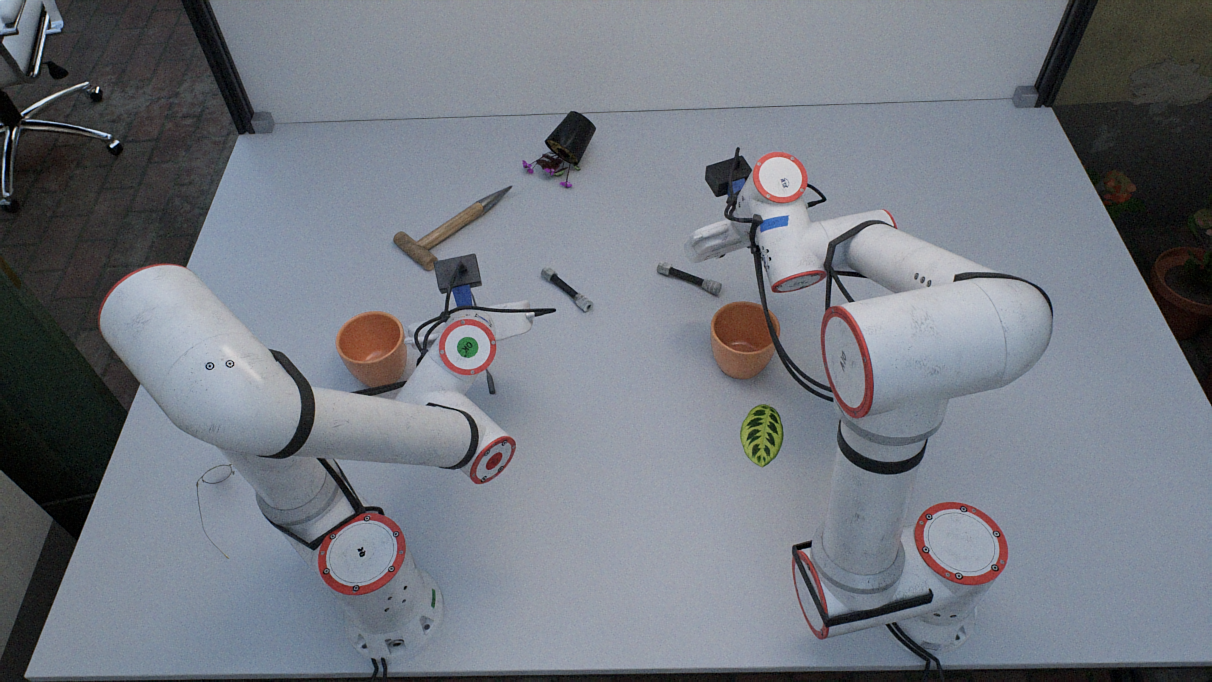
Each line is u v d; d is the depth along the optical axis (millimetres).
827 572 1110
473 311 1301
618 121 2078
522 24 1924
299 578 1387
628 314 1701
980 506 1416
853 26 1928
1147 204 2710
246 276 1808
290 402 889
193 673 1299
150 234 2961
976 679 1945
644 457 1499
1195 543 1362
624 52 1978
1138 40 2259
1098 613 1300
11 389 1765
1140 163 2580
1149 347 1601
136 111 3401
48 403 1816
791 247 1242
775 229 1255
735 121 2060
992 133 1995
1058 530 1385
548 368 1627
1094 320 1645
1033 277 1718
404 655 1285
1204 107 2434
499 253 1820
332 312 1736
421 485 1483
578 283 1758
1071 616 1299
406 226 1882
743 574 1361
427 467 1504
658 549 1392
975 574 1125
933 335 852
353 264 1817
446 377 1236
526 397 1588
